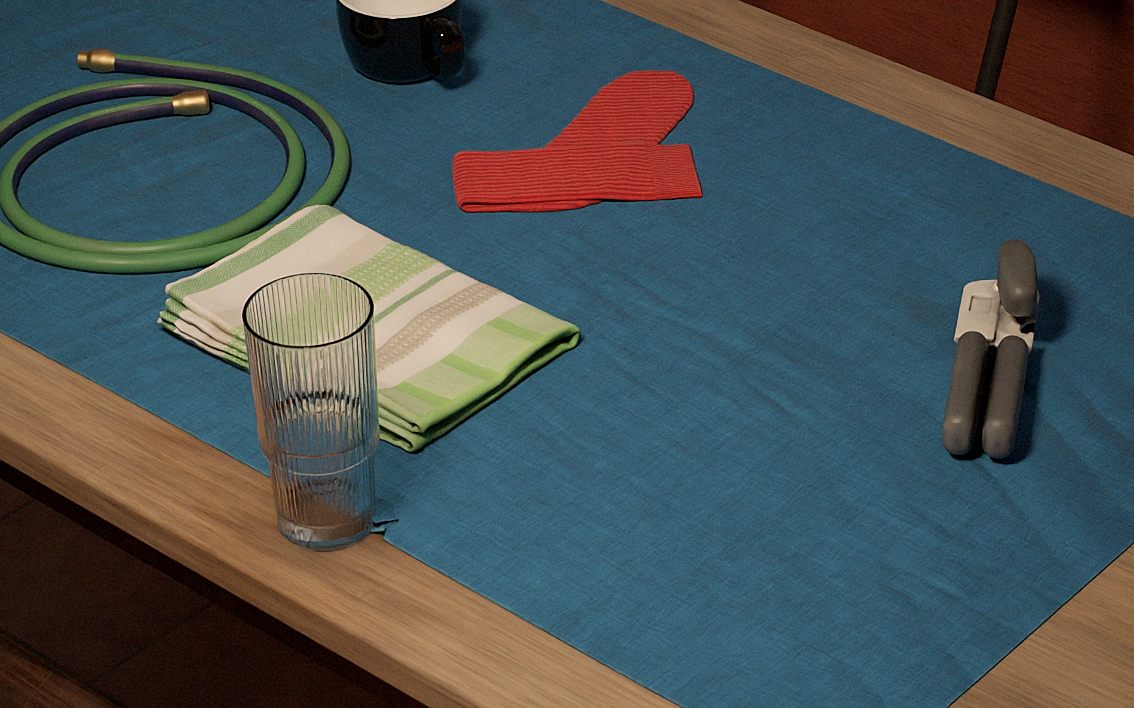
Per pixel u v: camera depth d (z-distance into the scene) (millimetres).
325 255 2268
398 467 2094
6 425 2136
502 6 2585
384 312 2209
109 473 2093
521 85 2485
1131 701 1907
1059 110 3333
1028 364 2182
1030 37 3316
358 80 2493
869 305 2240
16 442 2125
